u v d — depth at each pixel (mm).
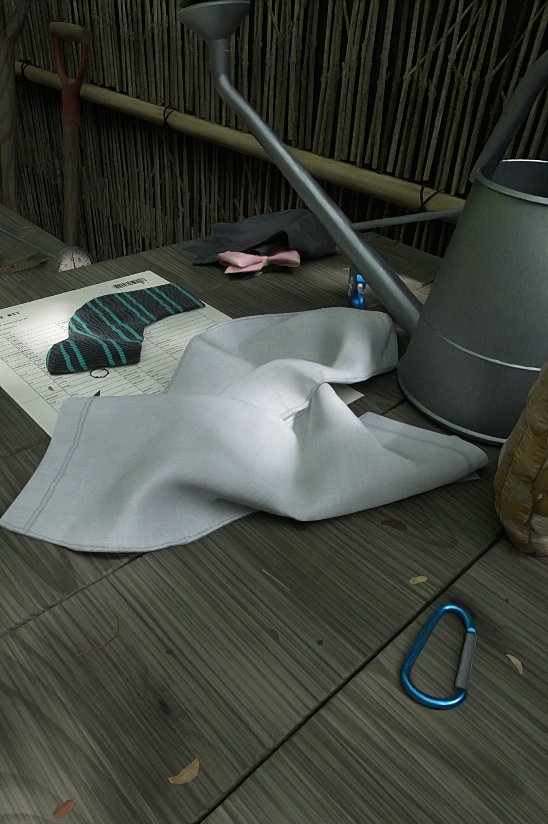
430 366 442
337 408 378
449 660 294
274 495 344
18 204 1506
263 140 516
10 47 1337
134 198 1428
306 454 385
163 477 331
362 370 430
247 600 314
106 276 627
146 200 1391
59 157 1623
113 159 1436
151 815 233
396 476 357
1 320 536
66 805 233
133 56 1243
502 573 340
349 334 453
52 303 569
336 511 351
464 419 431
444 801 244
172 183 1299
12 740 252
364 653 294
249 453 385
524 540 340
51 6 1400
